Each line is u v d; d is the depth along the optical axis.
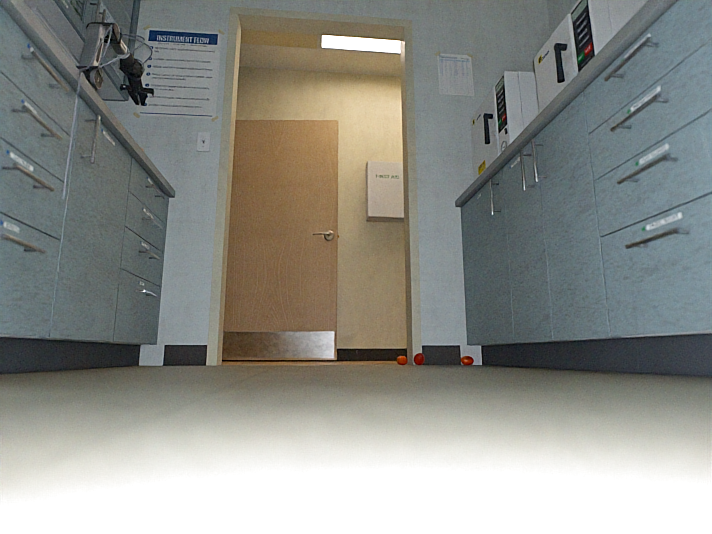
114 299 1.708
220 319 2.299
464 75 2.695
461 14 2.781
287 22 2.682
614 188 1.237
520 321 1.778
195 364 2.203
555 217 1.537
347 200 3.852
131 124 2.413
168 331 2.227
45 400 0.543
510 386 0.792
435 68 2.684
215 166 2.418
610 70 1.259
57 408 0.465
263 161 3.730
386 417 0.411
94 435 0.314
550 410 0.455
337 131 3.790
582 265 1.378
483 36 2.766
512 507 0.168
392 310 3.709
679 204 1.014
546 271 1.590
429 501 0.176
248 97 3.939
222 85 2.514
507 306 1.898
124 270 1.812
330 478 0.209
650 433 0.318
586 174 1.366
